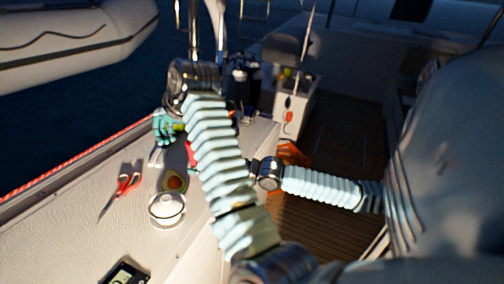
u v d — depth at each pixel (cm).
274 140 124.3
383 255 42.8
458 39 353.0
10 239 59.0
